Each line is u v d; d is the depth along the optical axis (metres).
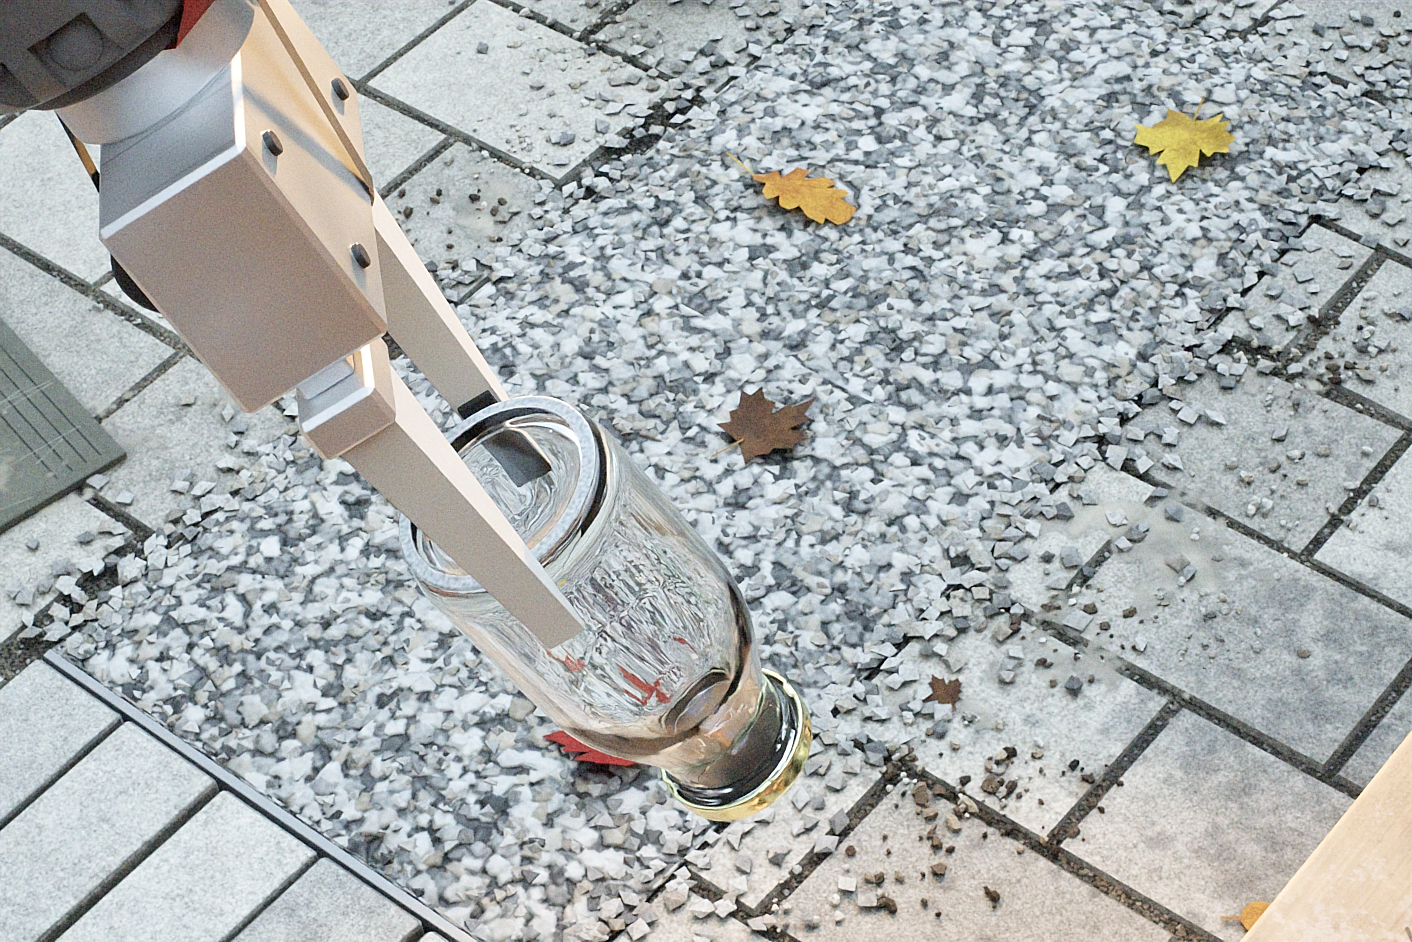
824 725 2.104
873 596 2.181
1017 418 2.289
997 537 2.214
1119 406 2.295
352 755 2.112
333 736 2.125
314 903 2.026
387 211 0.788
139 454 2.349
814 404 2.316
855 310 2.383
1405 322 2.342
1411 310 2.346
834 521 2.230
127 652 2.200
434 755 2.103
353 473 2.303
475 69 2.649
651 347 2.372
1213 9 2.628
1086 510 2.229
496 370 2.368
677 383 2.342
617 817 2.056
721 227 2.463
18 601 2.247
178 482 2.318
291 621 2.203
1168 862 2.005
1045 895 1.997
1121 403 2.297
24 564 2.279
